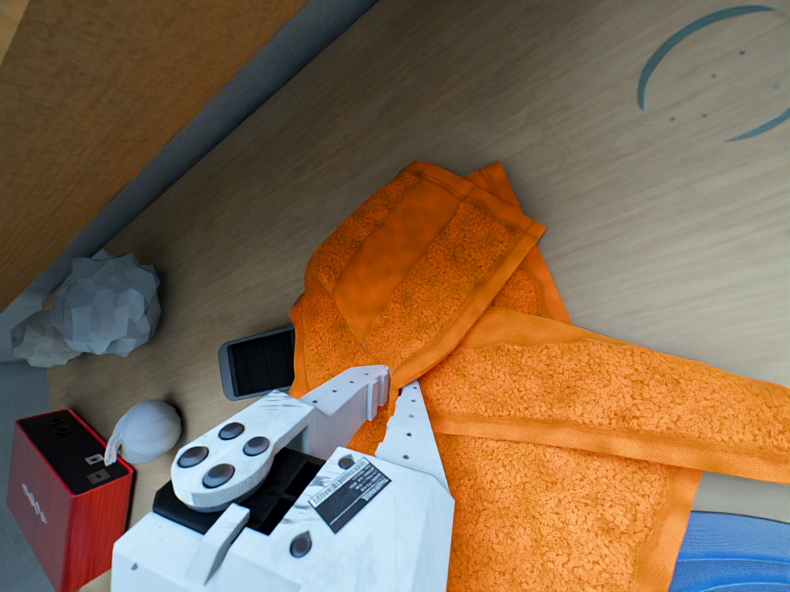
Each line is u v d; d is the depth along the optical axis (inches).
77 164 2.85
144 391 11.74
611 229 5.01
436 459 3.40
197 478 2.56
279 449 3.08
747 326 4.26
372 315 5.34
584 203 5.19
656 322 4.71
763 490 4.15
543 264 5.32
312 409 3.50
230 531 2.32
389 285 5.31
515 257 5.10
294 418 3.34
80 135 2.50
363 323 5.33
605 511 4.03
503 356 4.82
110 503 11.14
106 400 13.20
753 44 4.29
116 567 2.23
